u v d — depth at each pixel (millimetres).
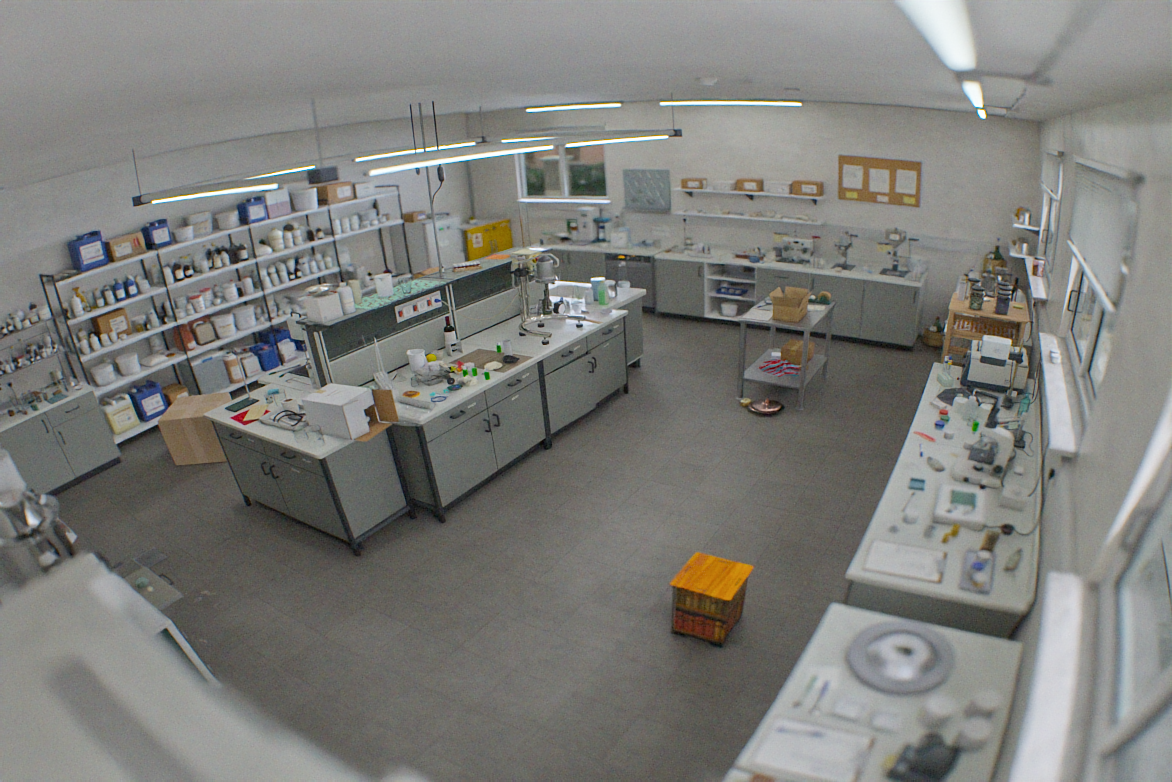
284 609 3548
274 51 1081
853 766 1597
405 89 2729
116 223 5265
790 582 3613
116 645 907
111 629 943
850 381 6132
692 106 7212
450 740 2684
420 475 4260
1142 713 864
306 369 4791
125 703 786
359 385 4459
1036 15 717
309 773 706
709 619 3119
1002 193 5959
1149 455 1301
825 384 6095
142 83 1081
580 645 3268
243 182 2967
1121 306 1861
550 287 6545
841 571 3656
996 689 1777
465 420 4318
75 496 4738
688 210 7925
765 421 5473
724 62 2153
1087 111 2543
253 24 786
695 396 5993
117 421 5479
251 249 6403
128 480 4987
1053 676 1247
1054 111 3209
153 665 873
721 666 3059
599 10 1035
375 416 3917
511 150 3678
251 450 4088
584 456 5103
